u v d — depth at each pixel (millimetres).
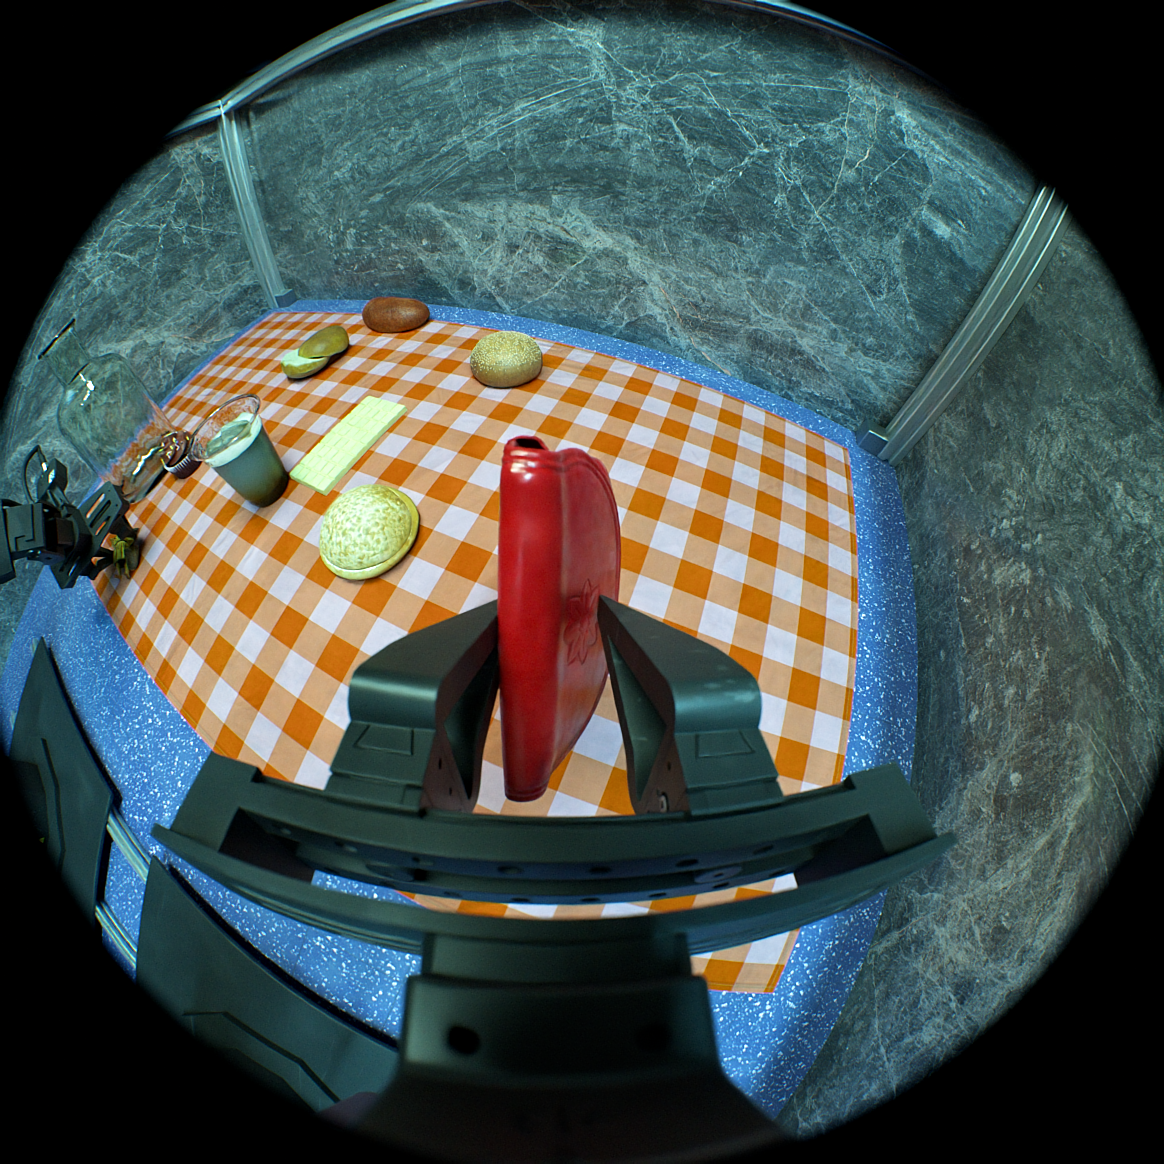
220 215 346
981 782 191
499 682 118
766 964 199
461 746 97
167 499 351
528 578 109
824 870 62
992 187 123
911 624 361
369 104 243
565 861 50
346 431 407
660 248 408
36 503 113
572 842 53
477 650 95
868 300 346
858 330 387
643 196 350
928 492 396
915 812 52
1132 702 72
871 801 56
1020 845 121
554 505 109
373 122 275
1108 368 96
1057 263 117
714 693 72
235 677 269
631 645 101
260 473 319
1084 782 91
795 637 341
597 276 474
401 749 63
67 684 203
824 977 186
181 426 420
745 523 399
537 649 114
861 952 194
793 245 335
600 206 377
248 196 361
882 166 193
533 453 105
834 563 387
